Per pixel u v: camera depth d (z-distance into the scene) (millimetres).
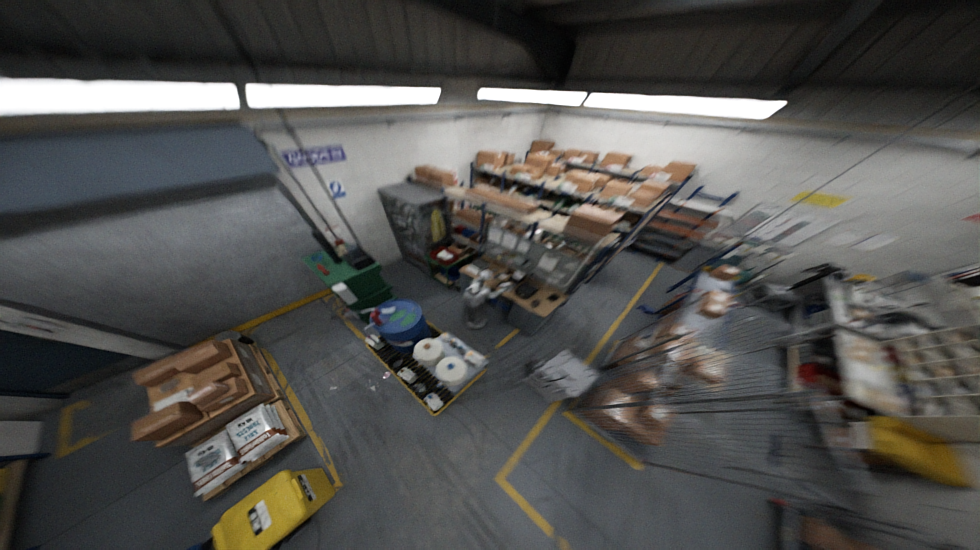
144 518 1980
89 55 1543
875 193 3020
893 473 2086
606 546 1928
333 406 2698
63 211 1768
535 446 2450
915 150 2671
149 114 1768
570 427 2596
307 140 2513
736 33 2971
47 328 2107
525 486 2203
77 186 1561
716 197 4011
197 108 1972
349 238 3693
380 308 2560
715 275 3613
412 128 3194
